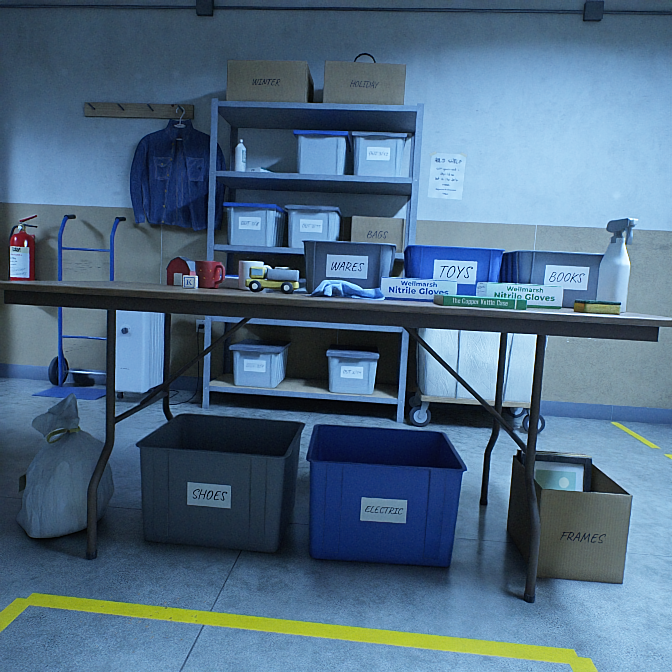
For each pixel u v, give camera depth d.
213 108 3.067
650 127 3.290
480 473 2.357
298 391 3.193
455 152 3.404
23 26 3.567
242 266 1.765
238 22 3.445
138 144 3.514
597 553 1.507
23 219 3.578
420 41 3.360
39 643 1.156
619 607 1.400
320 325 3.134
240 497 1.568
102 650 1.145
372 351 3.295
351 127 3.363
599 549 1.506
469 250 1.655
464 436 2.925
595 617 1.352
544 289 1.498
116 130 3.578
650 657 1.212
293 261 3.557
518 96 3.340
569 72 3.301
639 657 1.210
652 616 1.368
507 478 2.312
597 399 3.470
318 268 1.710
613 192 3.344
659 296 3.377
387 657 1.170
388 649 1.196
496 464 2.488
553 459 1.733
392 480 1.521
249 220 3.150
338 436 1.895
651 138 3.296
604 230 3.369
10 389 3.460
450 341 2.959
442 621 1.305
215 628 1.236
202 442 1.947
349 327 3.120
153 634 1.204
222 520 1.583
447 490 1.519
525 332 1.330
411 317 1.351
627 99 3.287
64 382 3.751
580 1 3.258
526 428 3.026
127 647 1.158
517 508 1.712
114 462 2.259
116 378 3.227
